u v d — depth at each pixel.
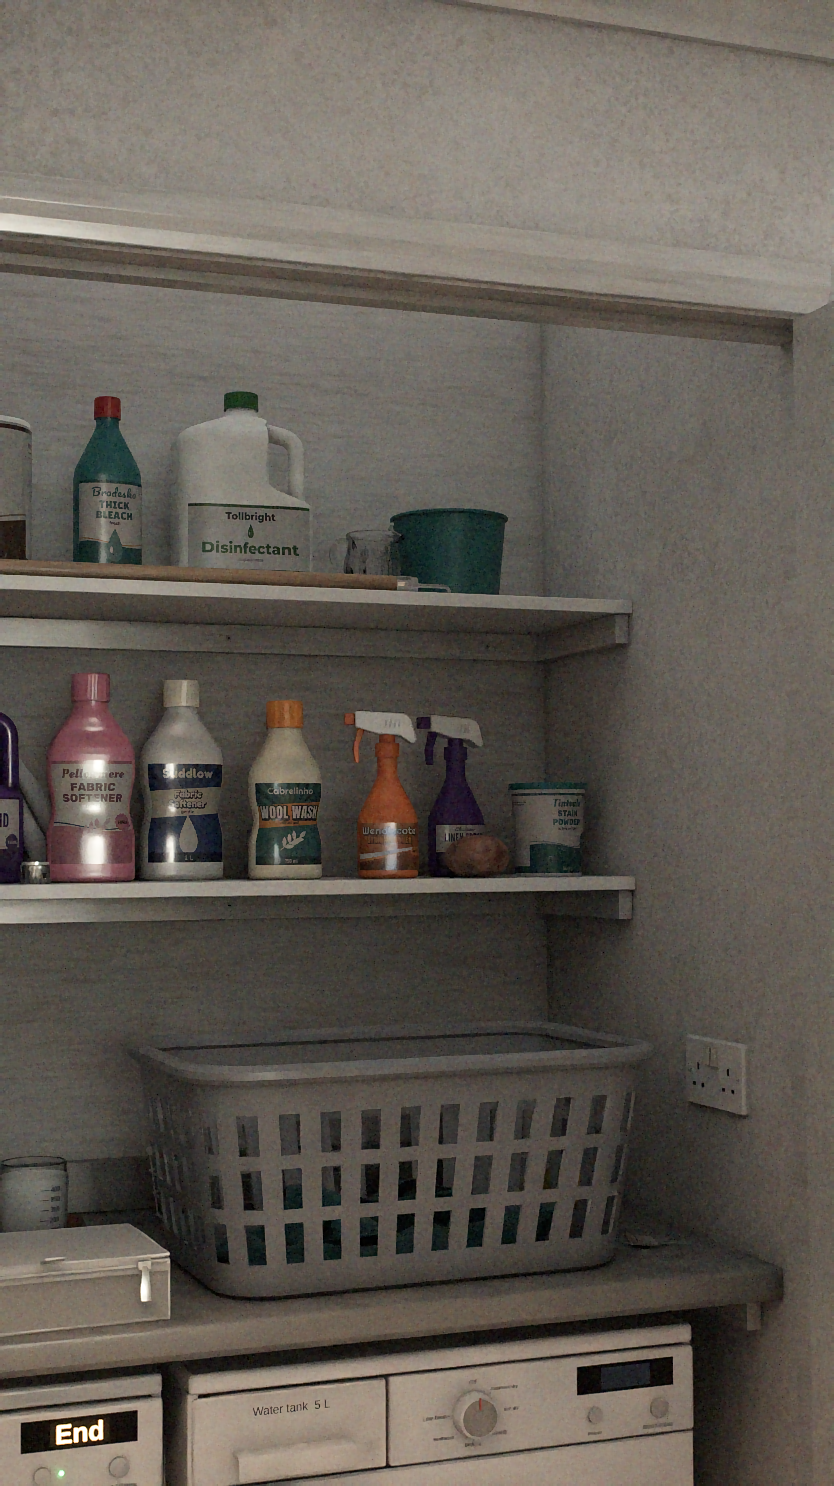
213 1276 2.129
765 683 2.306
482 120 2.067
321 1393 2.085
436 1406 2.130
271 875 2.531
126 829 2.462
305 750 2.563
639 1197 2.600
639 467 2.624
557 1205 2.221
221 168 1.962
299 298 2.050
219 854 2.580
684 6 2.145
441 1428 2.130
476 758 2.869
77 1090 2.640
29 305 2.671
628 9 2.121
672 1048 2.516
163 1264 2.025
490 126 2.070
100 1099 2.650
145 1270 2.008
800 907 2.205
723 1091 2.373
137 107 1.935
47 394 2.674
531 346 2.934
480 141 2.065
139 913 2.661
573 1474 2.187
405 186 2.032
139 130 1.935
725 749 2.395
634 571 2.634
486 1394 2.143
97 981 2.657
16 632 2.621
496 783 2.878
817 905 2.117
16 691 2.638
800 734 2.156
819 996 2.111
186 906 2.684
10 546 2.480
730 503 2.390
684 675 2.497
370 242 2.001
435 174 2.044
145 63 1.940
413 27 2.044
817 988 2.116
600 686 2.730
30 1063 2.620
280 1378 2.072
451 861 2.614
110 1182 2.631
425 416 2.868
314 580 2.498
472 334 2.901
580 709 2.792
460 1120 2.167
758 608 2.323
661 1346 2.236
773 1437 2.270
